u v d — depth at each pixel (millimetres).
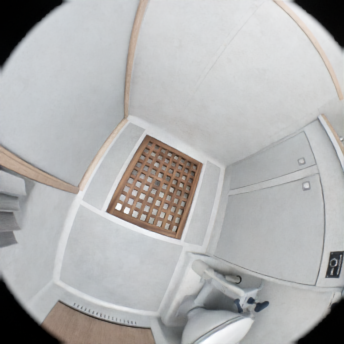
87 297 313
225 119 586
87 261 421
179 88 506
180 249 654
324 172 232
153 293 489
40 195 226
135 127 780
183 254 648
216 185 901
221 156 893
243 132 612
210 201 838
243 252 458
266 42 169
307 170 318
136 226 606
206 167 913
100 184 592
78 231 460
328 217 168
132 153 721
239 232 555
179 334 271
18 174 119
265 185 535
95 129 482
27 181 158
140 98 624
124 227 578
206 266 484
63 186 363
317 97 207
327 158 225
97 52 193
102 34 145
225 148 797
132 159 711
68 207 446
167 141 847
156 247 607
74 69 168
